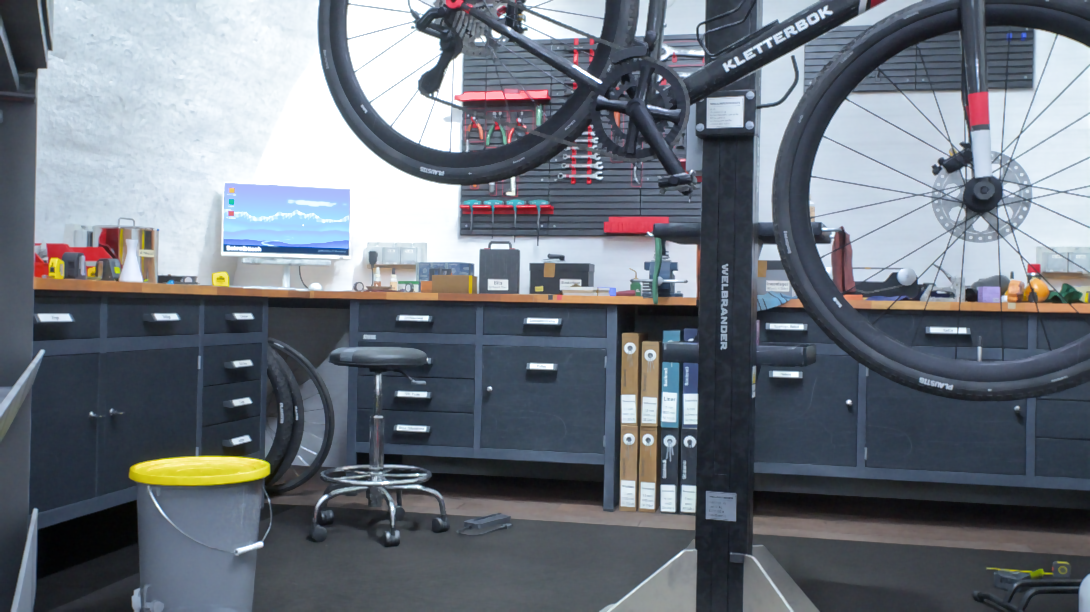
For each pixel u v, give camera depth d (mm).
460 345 4186
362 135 2152
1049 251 4332
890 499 4455
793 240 1855
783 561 3285
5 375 813
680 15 4694
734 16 2467
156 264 3877
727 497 2473
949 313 3802
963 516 4114
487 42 2063
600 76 1981
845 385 3876
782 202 1859
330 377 5026
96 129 3862
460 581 2967
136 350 3157
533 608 2716
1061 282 4355
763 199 4612
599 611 2663
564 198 4766
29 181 819
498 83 4836
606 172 4727
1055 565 3170
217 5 4180
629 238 4734
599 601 2793
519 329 4136
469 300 4147
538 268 4638
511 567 3138
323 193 4868
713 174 2494
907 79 4460
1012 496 4389
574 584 2959
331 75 2179
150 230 3832
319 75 5053
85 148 3854
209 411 3582
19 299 816
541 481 4727
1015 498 4387
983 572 3203
